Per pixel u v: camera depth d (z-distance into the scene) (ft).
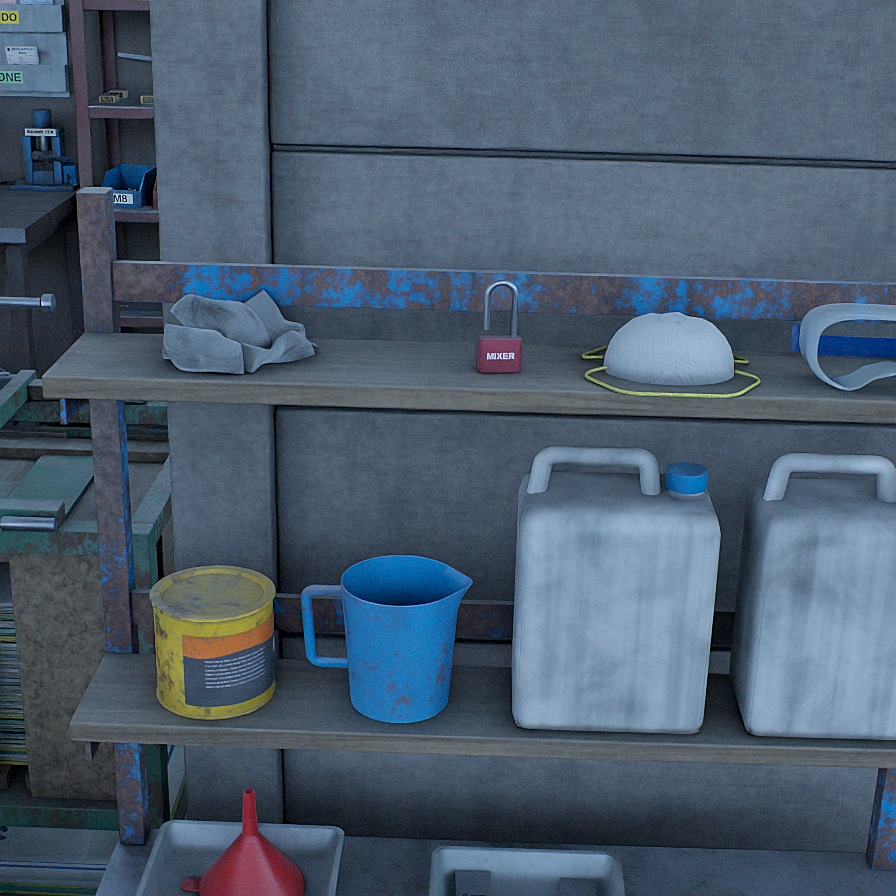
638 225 5.425
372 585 4.987
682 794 6.250
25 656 7.548
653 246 5.450
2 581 7.857
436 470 5.765
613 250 5.459
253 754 6.103
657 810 6.281
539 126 5.298
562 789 6.258
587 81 5.239
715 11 5.142
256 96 5.177
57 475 8.546
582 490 4.700
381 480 5.786
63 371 4.408
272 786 6.154
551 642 4.655
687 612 4.605
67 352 4.594
